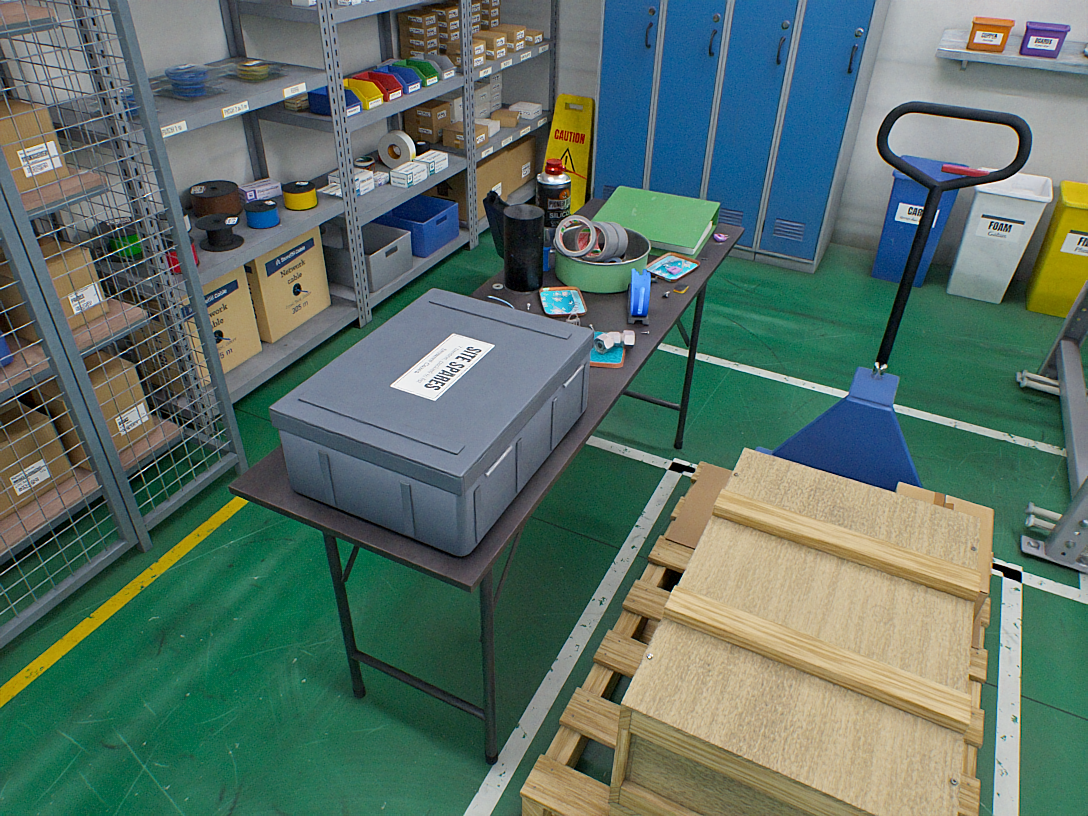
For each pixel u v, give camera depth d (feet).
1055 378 10.060
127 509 7.195
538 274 6.555
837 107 11.242
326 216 9.732
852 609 4.916
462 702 5.663
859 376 7.503
